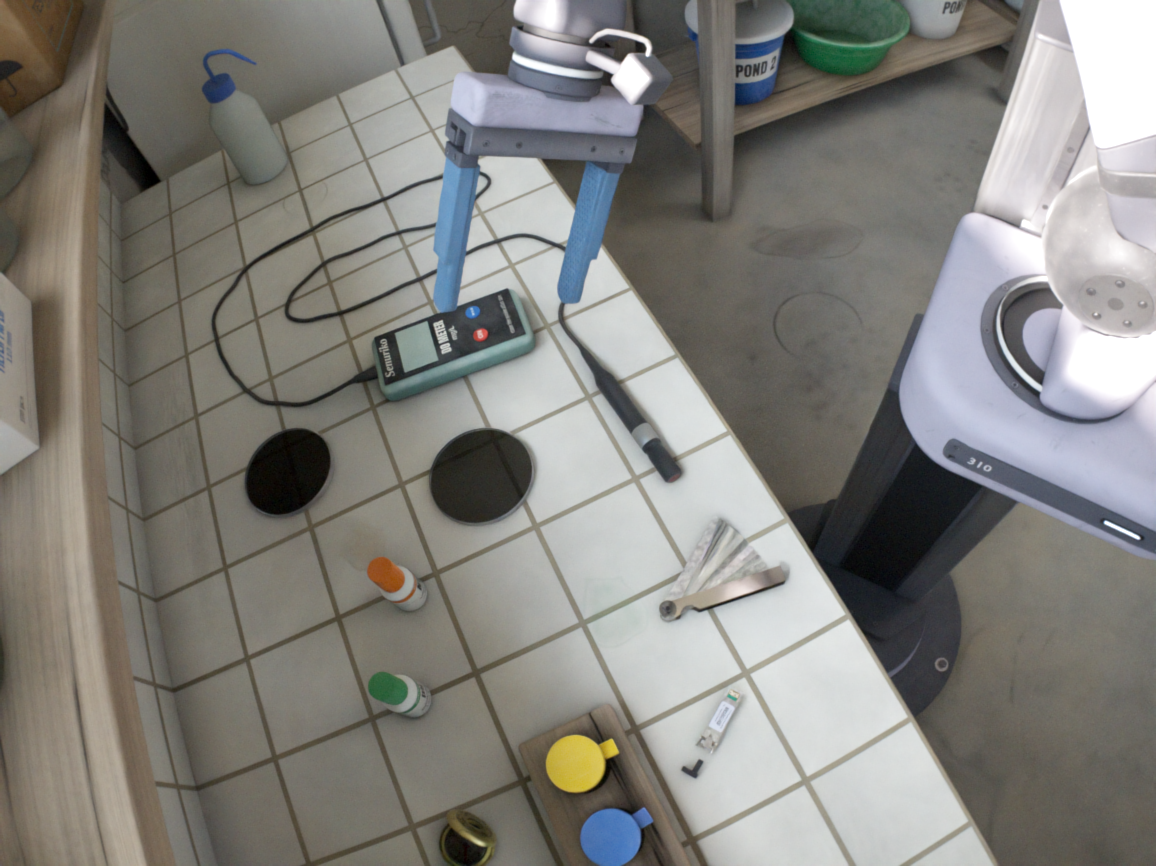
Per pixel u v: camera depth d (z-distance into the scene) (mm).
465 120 459
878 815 493
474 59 1860
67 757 261
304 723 600
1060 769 1140
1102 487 411
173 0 924
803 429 1588
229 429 771
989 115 2000
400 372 731
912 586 1170
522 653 605
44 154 510
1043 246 392
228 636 651
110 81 973
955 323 479
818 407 1608
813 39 1715
